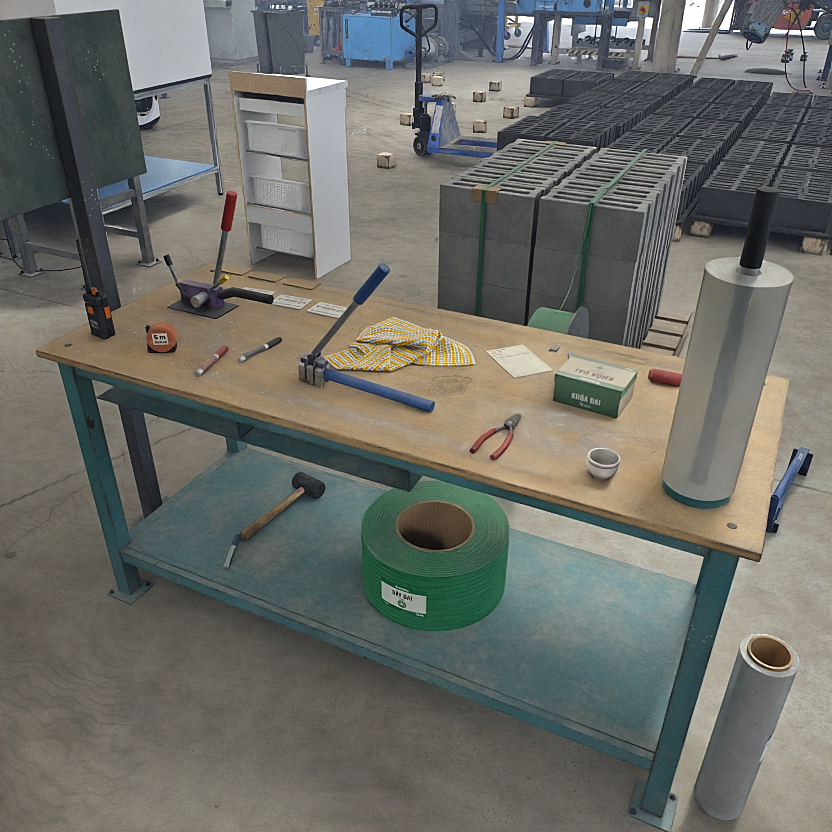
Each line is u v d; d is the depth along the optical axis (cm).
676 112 731.1
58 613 230.5
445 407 170.1
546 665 192.0
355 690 207.6
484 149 675.4
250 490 251.9
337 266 472.8
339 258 472.5
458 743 194.1
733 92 828.3
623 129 688.9
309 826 175.8
